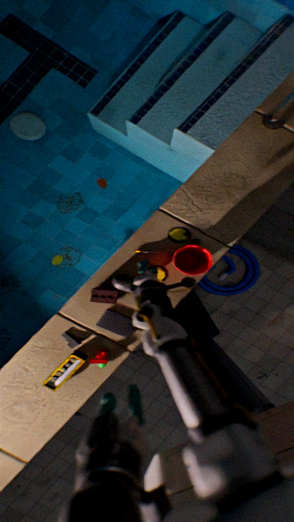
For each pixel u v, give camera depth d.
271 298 1.438
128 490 0.169
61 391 0.552
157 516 0.193
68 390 0.553
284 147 0.591
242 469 0.124
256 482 0.120
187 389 0.186
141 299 0.339
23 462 0.546
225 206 0.581
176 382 0.198
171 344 0.236
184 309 1.170
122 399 1.387
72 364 0.533
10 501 1.347
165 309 0.302
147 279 0.377
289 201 0.846
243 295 1.433
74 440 1.370
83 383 0.555
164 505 0.202
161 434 1.388
